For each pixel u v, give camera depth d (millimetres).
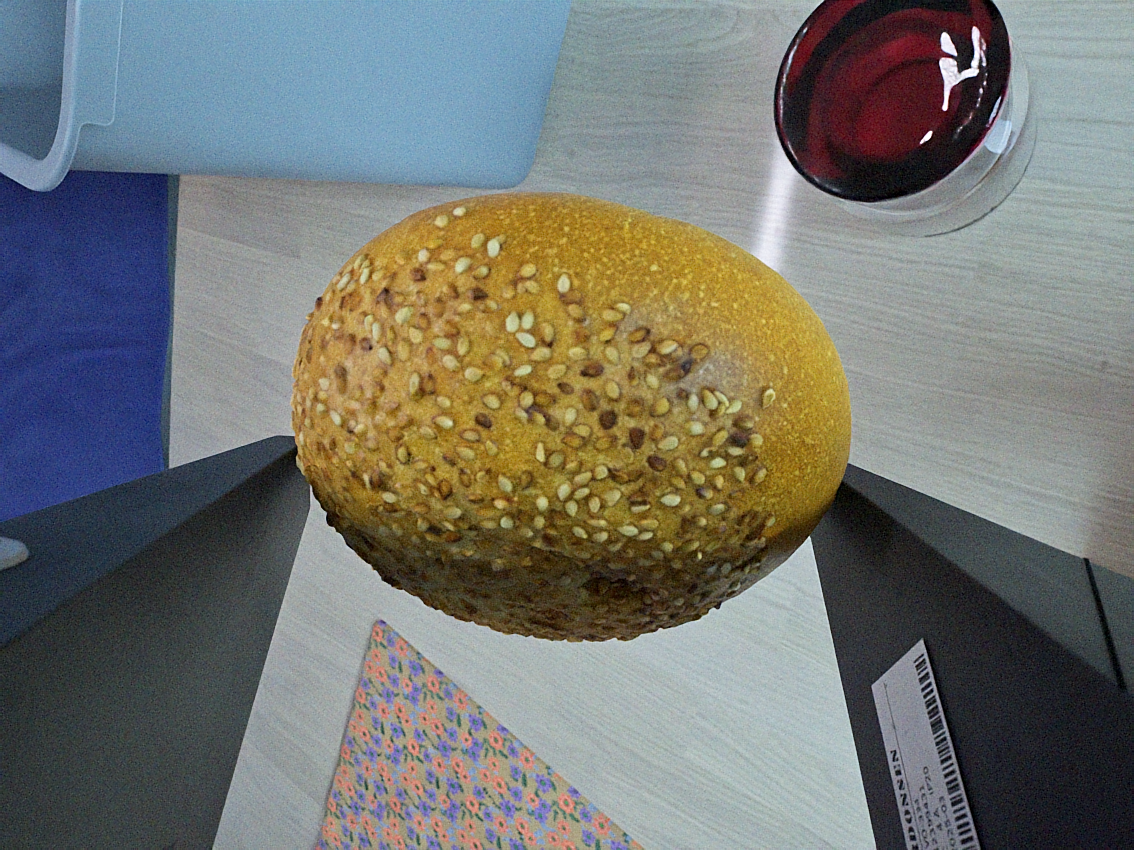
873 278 347
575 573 87
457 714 547
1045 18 295
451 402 76
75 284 644
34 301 620
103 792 61
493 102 398
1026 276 311
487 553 86
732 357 76
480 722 534
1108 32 283
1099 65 287
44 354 640
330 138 325
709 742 430
